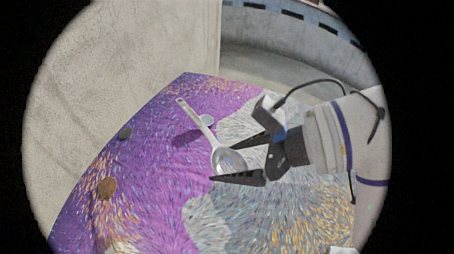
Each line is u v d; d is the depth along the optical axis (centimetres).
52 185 37.8
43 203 32.2
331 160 11.9
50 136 34.4
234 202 44.5
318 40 284.0
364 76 255.3
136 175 50.1
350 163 10.5
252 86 89.7
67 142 43.5
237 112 71.8
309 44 312.8
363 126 8.5
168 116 70.0
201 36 114.2
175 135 62.1
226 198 45.4
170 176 50.2
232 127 65.1
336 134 11.0
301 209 41.4
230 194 46.3
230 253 34.6
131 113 78.3
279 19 298.3
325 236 33.7
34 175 28.1
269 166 17.7
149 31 61.4
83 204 40.8
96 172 50.0
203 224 40.3
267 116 15.8
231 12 342.3
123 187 46.8
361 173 10.4
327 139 11.8
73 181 50.0
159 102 77.8
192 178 49.9
